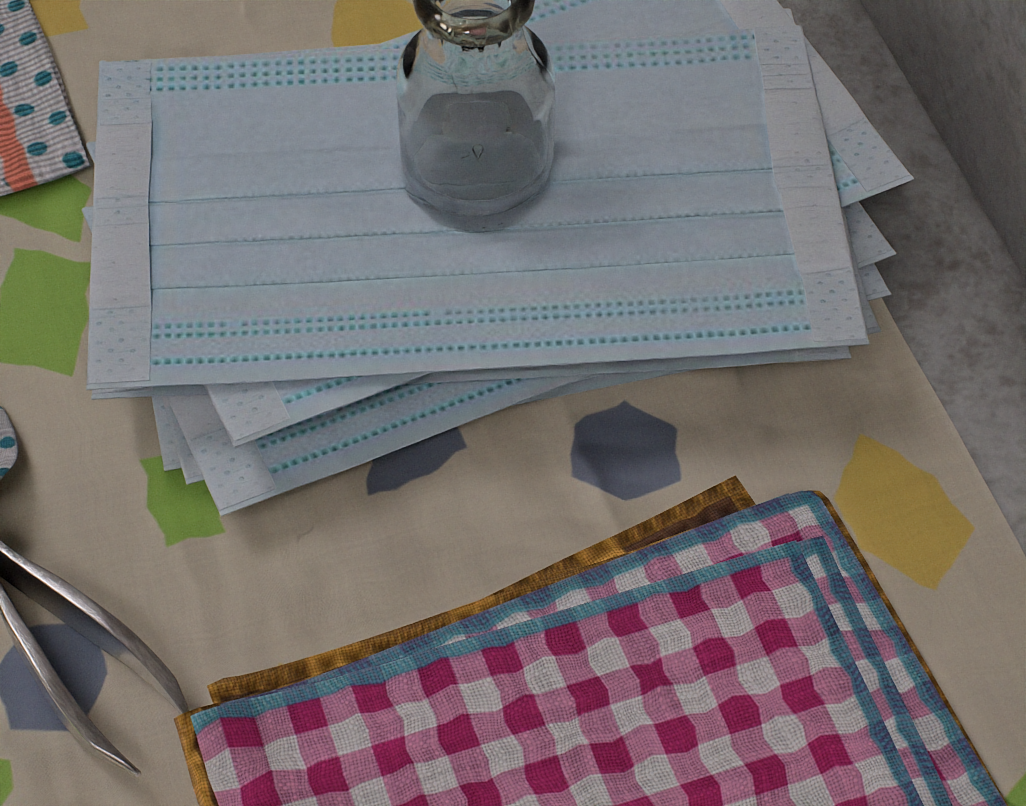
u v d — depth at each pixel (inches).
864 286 20.07
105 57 22.13
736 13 20.91
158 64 20.32
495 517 18.96
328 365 18.42
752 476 19.22
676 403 19.67
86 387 18.24
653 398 19.69
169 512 18.98
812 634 17.69
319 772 16.95
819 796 16.86
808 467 19.27
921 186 21.22
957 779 17.09
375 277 18.90
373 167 19.54
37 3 22.57
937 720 17.40
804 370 19.88
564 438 19.44
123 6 22.58
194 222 19.19
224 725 17.00
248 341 18.56
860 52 22.26
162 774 17.54
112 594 18.50
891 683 17.50
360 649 17.88
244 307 18.76
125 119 19.91
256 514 18.98
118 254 18.92
